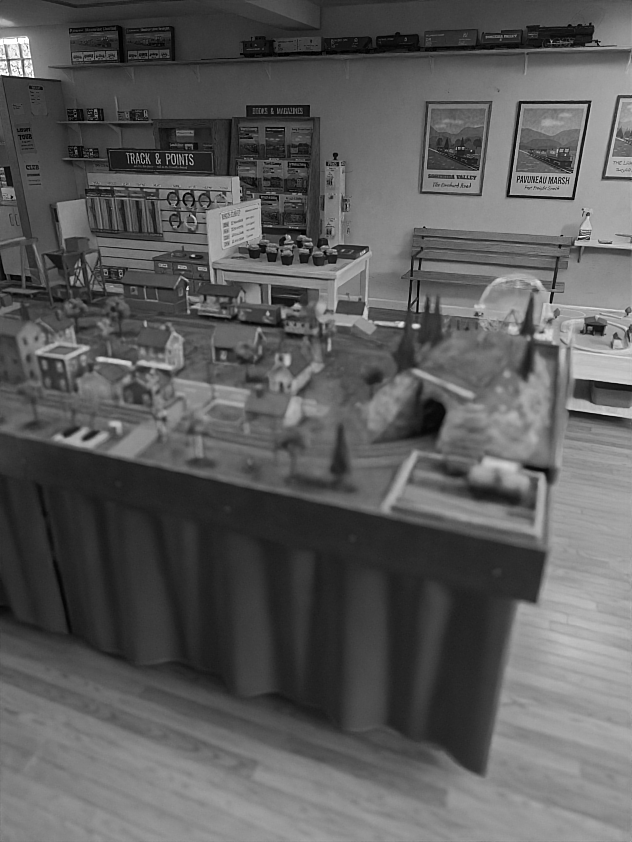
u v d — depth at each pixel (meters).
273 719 1.931
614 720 1.930
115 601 2.023
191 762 1.799
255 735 1.880
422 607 1.559
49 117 6.464
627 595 2.445
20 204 6.368
